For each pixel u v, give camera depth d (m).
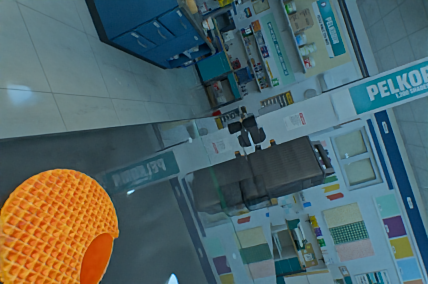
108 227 0.168
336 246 6.570
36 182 0.132
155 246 0.242
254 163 1.262
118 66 2.387
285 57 6.283
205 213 0.410
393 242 6.303
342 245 6.535
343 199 6.419
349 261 6.579
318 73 6.175
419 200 6.034
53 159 0.164
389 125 5.999
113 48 2.413
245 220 0.709
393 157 6.067
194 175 0.421
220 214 0.491
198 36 2.795
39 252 0.118
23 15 1.473
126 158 0.245
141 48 2.568
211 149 0.604
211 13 3.522
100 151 0.212
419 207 6.071
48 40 1.602
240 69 5.979
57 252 0.127
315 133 3.486
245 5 6.324
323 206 6.541
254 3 6.268
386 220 6.273
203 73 6.159
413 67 3.147
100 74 2.044
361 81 3.291
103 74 2.087
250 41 6.405
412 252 6.242
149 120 2.642
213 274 0.356
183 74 4.787
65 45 1.745
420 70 3.134
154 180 0.284
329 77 5.952
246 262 0.559
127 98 2.344
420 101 4.800
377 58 5.770
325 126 3.448
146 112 2.637
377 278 6.475
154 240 0.244
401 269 6.341
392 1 4.599
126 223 0.212
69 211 0.142
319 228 6.505
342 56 6.022
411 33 4.400
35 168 0.150
